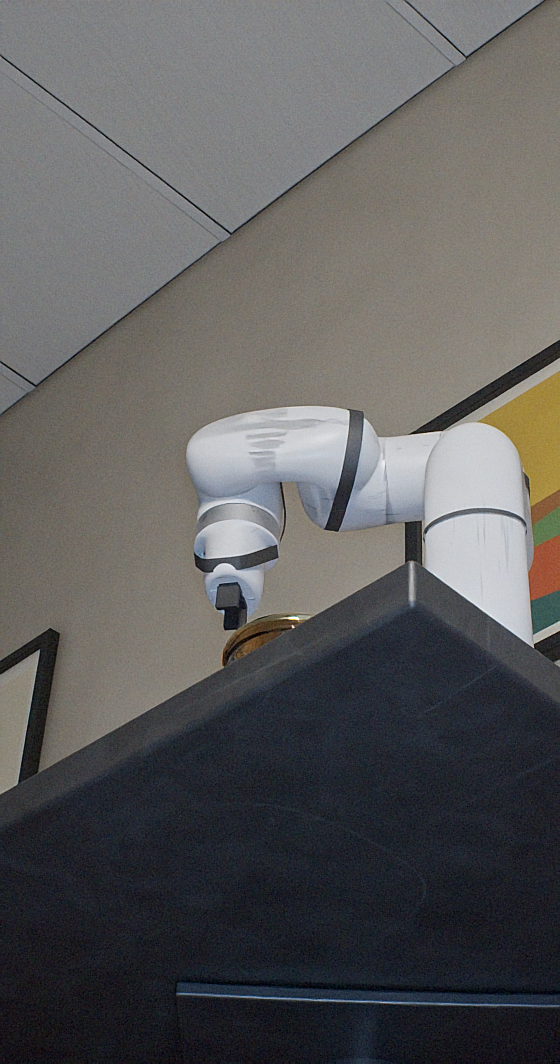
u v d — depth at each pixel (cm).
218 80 295.5
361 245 281.2
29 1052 119.8
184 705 86.9
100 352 340.7
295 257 297.3
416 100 294.4
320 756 87.0
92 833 94.4
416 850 93.9
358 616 79.6
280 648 83.1
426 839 92.9
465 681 81.3
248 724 85.1
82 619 286.7
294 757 87.2
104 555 292.8
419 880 96.5
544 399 219.0
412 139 287.6
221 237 323.4
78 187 315.8
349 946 103.4
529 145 257.3
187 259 328.4
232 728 85.5
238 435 148.2
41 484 328.7
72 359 350.1
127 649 269.9
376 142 297.3
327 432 146.3
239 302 304.6
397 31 285.3
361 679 81.6
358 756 86.8
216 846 94.6
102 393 329.3
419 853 94.1
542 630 196.4
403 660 80.3
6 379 356.1
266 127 303.0
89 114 302.6
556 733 84.3
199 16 285.2
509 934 101.2
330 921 100.9
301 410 148.8
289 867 96.0
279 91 296.7
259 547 148.7
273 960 105.4
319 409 148.6
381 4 281.2
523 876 95.6
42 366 352.8
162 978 108.4
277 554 149.6
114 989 110.2
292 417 148.2
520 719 83.6
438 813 90.7
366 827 92.2
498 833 92.1
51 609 297.5
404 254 268.8
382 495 148.7
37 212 321.0
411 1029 109.8
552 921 99.8
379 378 255.0
